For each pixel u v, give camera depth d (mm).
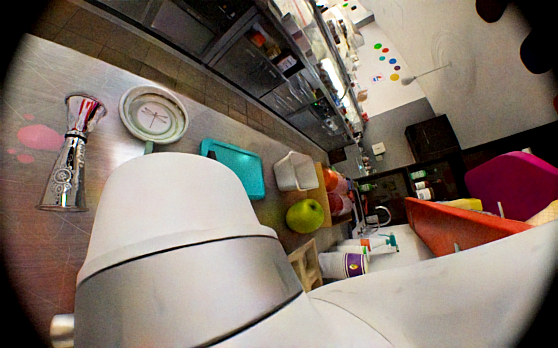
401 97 3837
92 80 139
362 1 4389
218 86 1653
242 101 1953
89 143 133
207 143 266
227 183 74
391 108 3985
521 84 870
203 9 950
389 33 3845
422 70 3060
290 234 416
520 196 469
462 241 292
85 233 114
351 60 4568
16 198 69
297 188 378
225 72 1596
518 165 448
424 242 748
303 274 359
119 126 164
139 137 167
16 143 73
